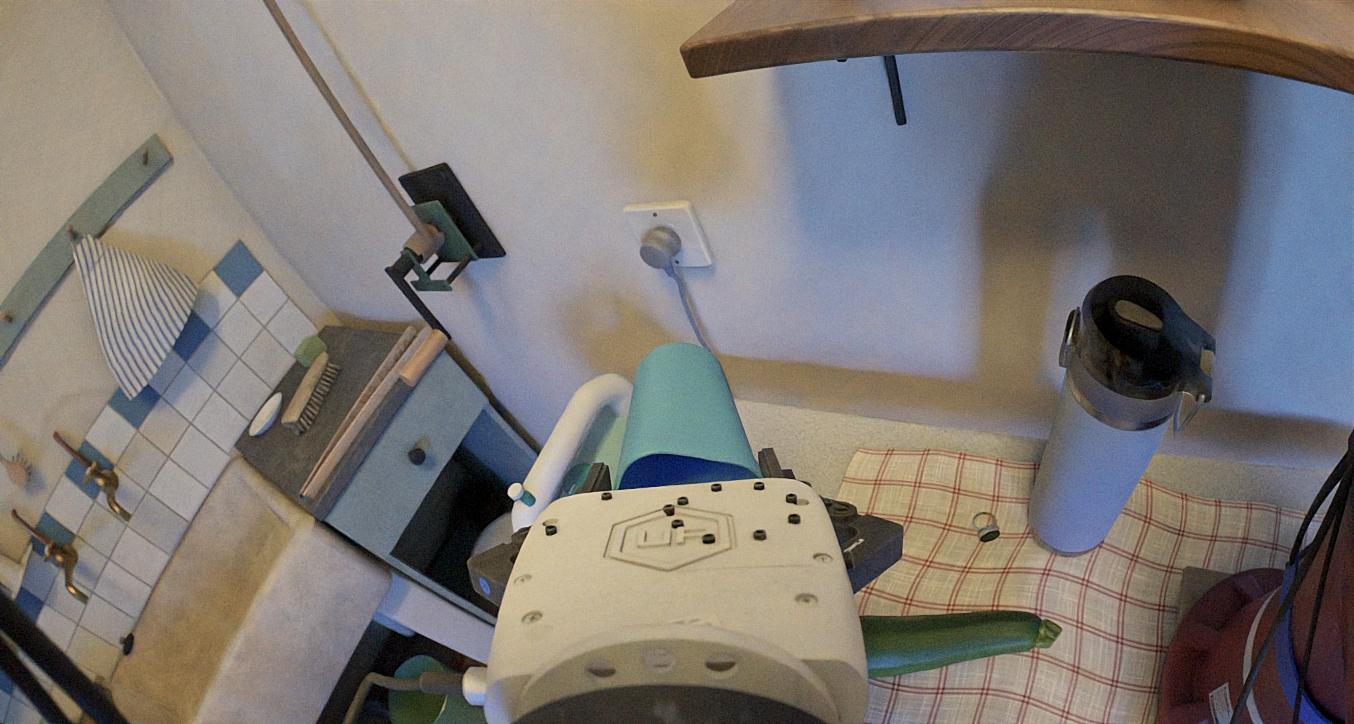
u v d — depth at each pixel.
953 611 0.417
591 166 0.568
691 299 0.680
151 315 0.805
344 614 0.876
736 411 0.275
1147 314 0.251
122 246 0.799
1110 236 0.379
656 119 0.489
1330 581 0.132
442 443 1.058
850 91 0.394
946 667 0.389
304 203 0.901
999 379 0.564
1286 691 0.163
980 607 0.410
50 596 0.617
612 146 0.535
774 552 0.149
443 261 0.769
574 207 0.630
